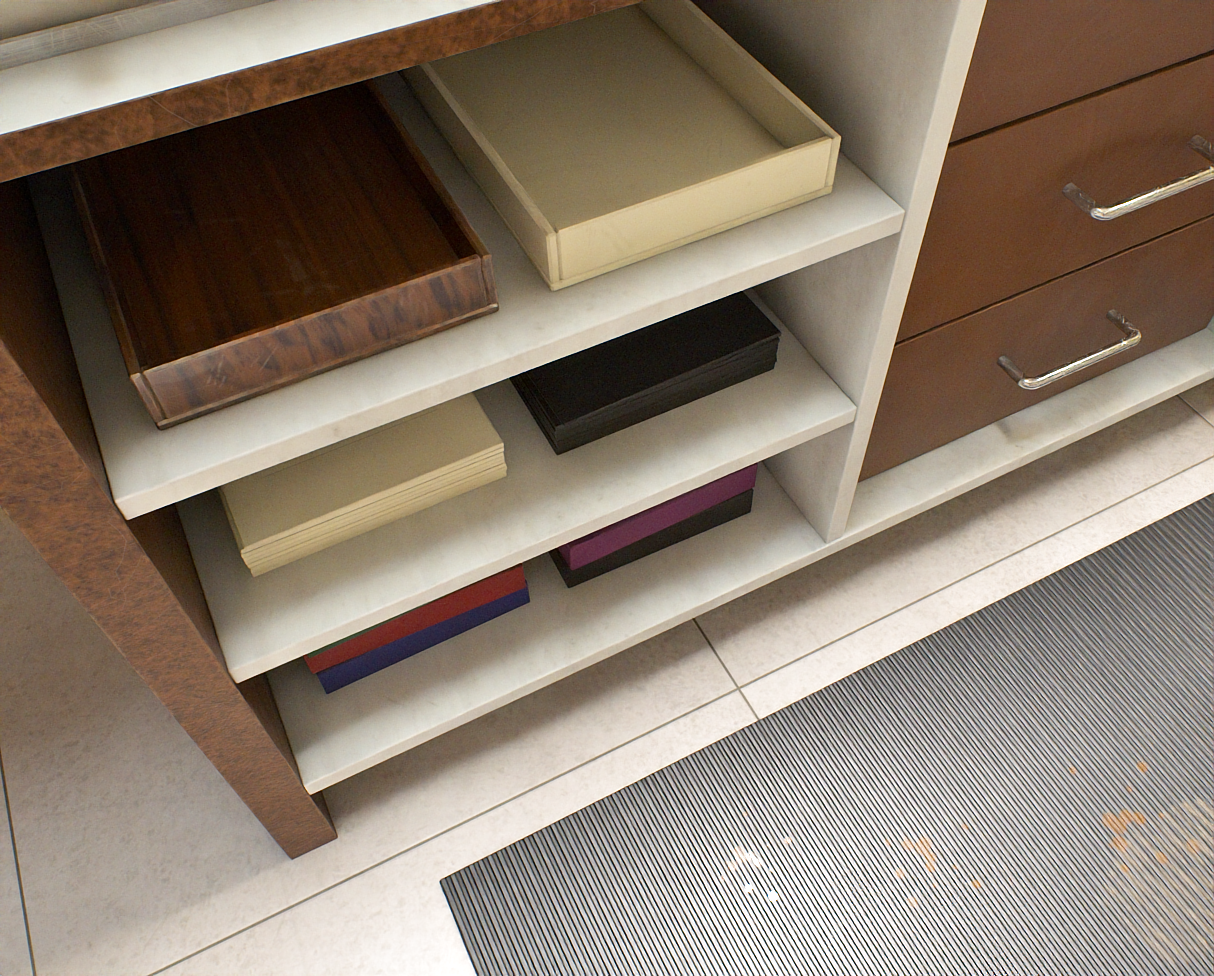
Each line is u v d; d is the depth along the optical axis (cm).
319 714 80.9
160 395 50.9
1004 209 73.3
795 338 80.2
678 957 79.8
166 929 82.2
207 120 38.4
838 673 94.5
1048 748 89.4
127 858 85.6
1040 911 81.4
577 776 89.1
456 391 55.3
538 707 93.1
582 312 57.2
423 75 65.7
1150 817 85.6
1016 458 94.8
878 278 67.2
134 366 49.8
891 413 86.8
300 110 68.5
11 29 38.0
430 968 80.1
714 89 69.0
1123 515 104.5
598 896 82.7
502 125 67.0
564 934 81.0
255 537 65.4
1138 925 80.6
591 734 91.4
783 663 95.3
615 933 81.0
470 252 55.8
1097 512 104.8
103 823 87.5
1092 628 96.4
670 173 63.6
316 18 39.8
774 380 77.5
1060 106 68.4
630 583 87.5
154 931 82.1
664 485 71.8
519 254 60.2
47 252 61.2
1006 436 96.4
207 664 61.5
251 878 84.5
